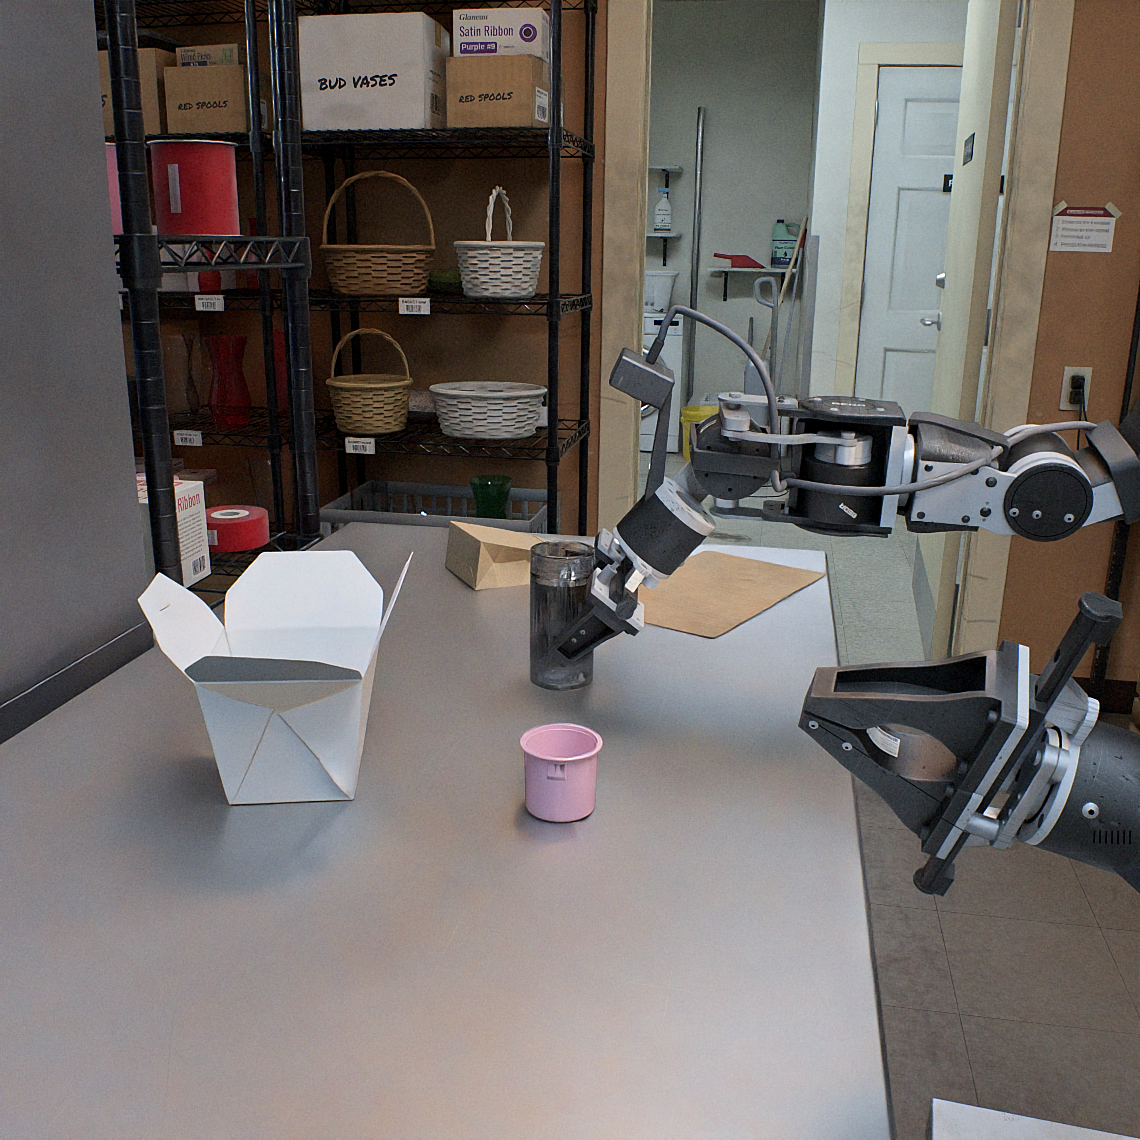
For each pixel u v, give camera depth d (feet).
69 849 1.974
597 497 10.127
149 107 8.437
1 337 2.496
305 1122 1.362
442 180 9.573
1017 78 8.582
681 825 2.095
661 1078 1.447
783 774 2.302
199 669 1.959
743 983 1.640
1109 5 8.175
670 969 1.672
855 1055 1.490
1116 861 1.320
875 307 16.196
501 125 7.852
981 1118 3.152
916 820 1.458
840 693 1.395
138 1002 1.574
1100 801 1.296
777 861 1.973
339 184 9.762
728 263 22.368
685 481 2.690
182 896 1.839
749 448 2.495
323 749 2.109
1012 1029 5.720
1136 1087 5.294
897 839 7.615
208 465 10.825
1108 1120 5.088
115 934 1.731
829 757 2.381
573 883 1.899
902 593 13.106
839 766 2.340
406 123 8.055
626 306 9.523
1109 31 8.226
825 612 3.333
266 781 2.133
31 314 2.593
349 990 1.613
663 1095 1.417
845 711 1.398
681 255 22.507
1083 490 2.293
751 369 18.668
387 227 9.789
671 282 21.131
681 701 2.669
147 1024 1.529
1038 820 1.346
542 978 1.648
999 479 2.331
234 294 8.816
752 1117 1.380
